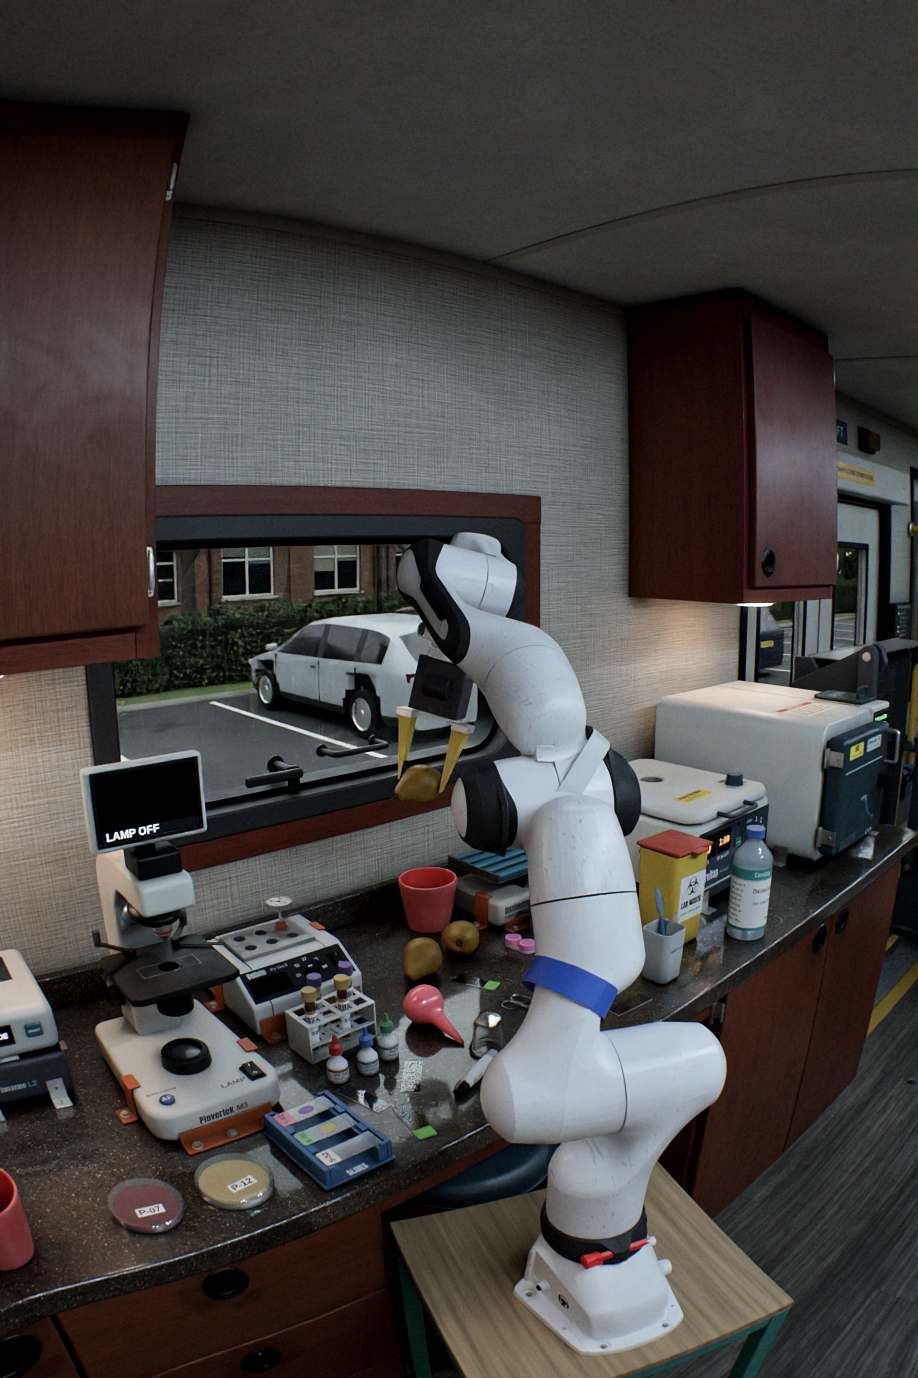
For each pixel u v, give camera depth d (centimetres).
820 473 189.1
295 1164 84.3
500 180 112.0
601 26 63.5
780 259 139.7
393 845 158.2
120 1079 93.0
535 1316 76.6
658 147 96.6
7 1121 82.1
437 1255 88.3
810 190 103.8
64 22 52.0
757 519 170.0
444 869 153.6
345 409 138.3
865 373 230.3
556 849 81.5
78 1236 64.4
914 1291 126.7
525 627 102.1
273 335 126.7
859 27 55.0
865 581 304.1
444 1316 76.7
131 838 88.2
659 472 184.6
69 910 115.9
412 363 146.2
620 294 173.4
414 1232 92.8
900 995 269.5
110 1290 59.1
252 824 136.0
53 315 73.4
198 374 119.2
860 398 271.4
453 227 133.2
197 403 120.0
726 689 209.5
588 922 78.2
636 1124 73.7
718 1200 156.7
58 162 67.5
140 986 88.1
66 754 113.7
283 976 117.0
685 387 175.7
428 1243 90.7
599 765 93.2
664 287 166.1
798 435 179.7
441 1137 90.9
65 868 115.0
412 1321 96.7
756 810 164.5
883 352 200.9
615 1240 75.8
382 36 66.0
